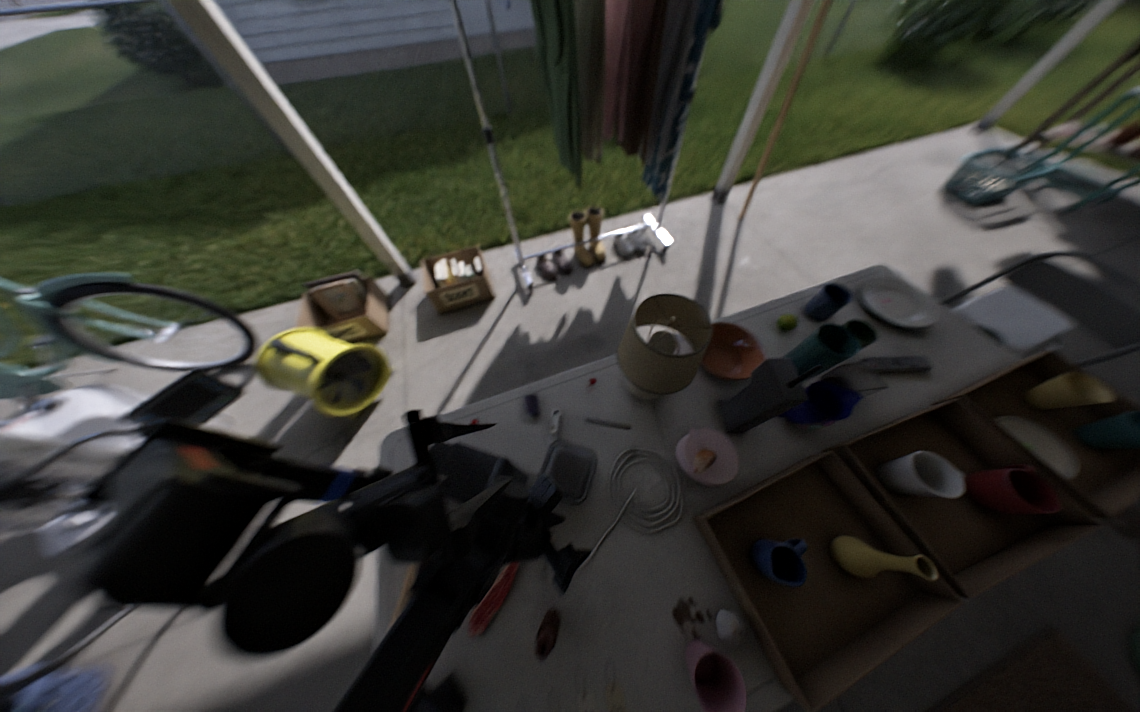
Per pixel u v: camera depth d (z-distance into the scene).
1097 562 1.117
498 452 0.715
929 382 0.777
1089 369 1.552
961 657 0.993
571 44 1.001
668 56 1.207
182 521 0.178
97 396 1.297
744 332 0.808
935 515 0.609
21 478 0.899
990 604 1.063
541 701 0.489
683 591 0.560
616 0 1.057
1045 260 1.019
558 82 1.217
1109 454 0.661
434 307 1.955
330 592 0.176
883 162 2.781
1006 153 2.378
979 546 0.578
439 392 1.607
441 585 0.309
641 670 0.505
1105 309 0.941
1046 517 0.596
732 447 0.650
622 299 1.937
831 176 2.677
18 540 1.282
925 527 0.598
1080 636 1.010
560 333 1.801
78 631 1.107
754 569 0.570
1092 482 0.632
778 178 2.689
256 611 0.156
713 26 1.109
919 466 0.616
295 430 1.515
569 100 1.171
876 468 0.657
